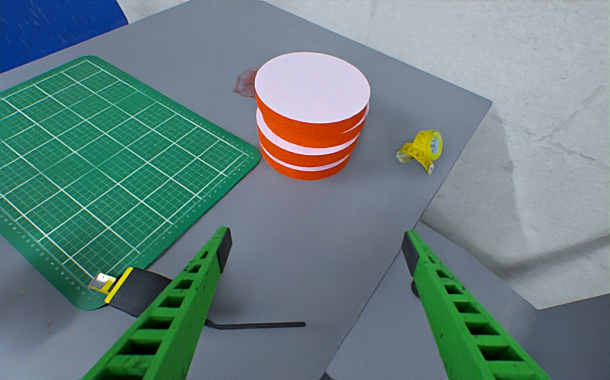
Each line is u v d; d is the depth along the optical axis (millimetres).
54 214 369
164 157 432
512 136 626
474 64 579
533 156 626
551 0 455
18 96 485
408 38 624
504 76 561
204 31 645
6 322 301
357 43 658
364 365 544
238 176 421
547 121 567
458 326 95
